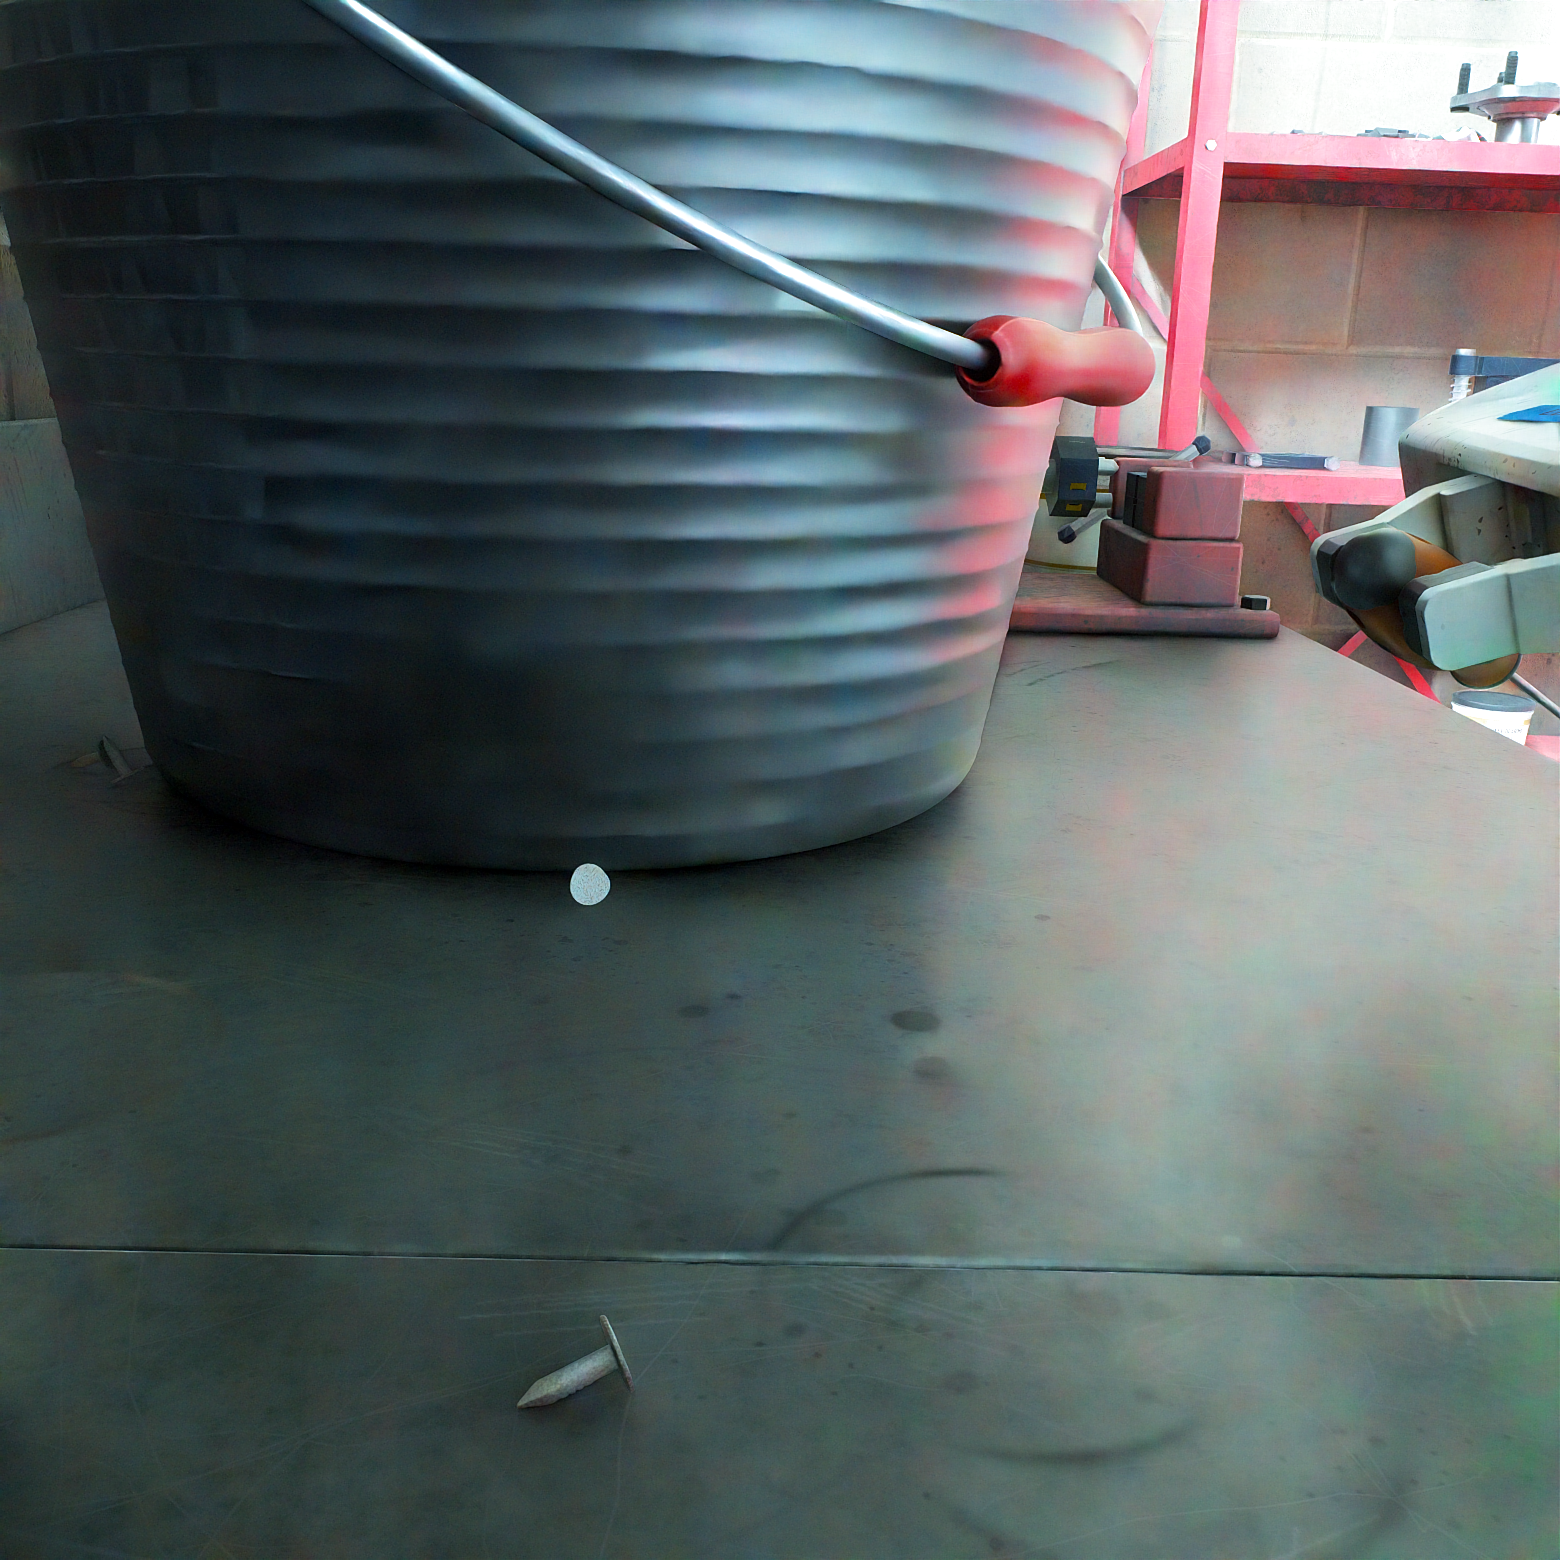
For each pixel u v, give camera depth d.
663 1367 0.196
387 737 0.358
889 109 0.322
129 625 0.395
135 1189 0.233
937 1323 0.207
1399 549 0.333
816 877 0.387
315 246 0.313
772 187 0.316
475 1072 0.275
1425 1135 0.264
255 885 0.366
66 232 0.344
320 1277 0.213
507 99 0.282
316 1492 0.173
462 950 0.331
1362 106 2.110
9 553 0.667
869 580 0.370
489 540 0.335
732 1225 0.229
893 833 0.426
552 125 0.301
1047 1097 0.273
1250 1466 0.182
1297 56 2.091
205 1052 0.279
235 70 0.303
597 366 0.321
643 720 0.358
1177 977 0.330
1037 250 0.371
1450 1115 0.272
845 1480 0.177
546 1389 0.186
